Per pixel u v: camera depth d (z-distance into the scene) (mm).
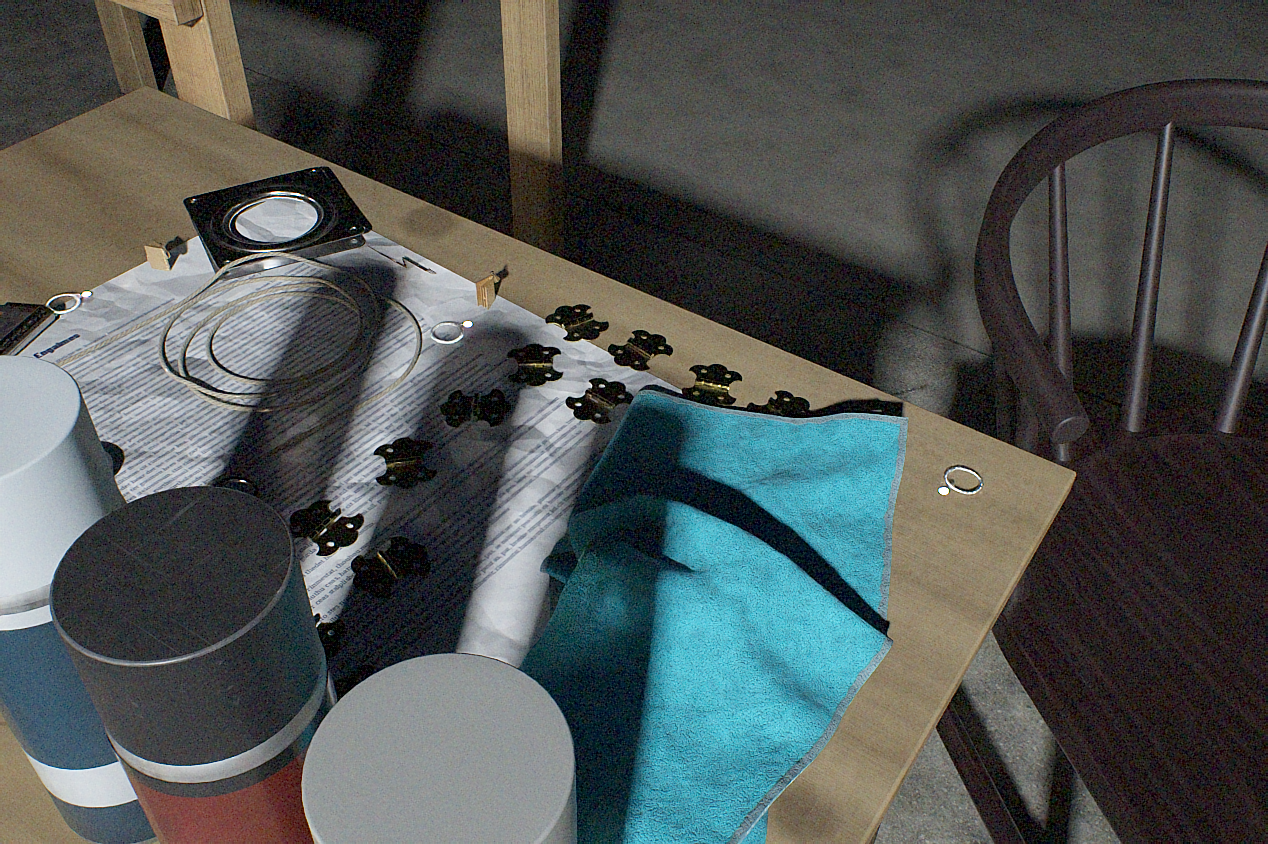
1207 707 926
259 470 650
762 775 505
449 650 563
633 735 524
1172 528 1083
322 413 686
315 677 353
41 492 361
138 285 775
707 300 2096
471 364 722
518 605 584
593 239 2233
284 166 894
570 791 277
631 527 600
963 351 2004
